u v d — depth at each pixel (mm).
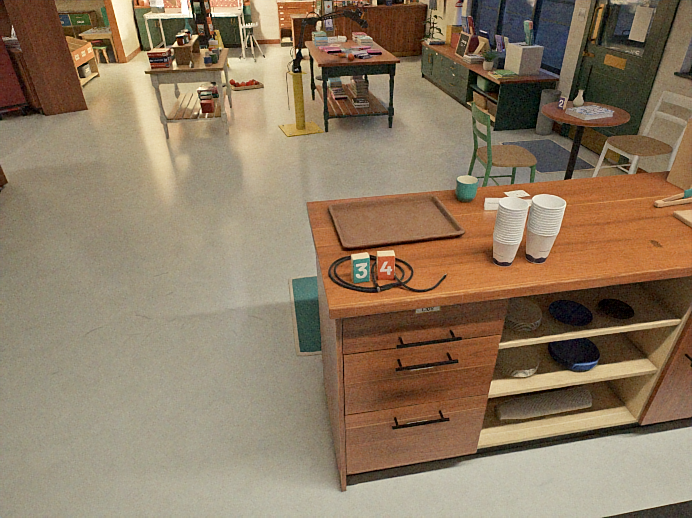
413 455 1752
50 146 5161
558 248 1523
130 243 3384
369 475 1854
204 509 1747
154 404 2161
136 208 3857
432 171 4445
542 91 5114
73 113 6256
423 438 1707
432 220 1687
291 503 1762
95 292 2892
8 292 2902
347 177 4347
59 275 3052
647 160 4110
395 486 1814
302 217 3691
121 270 3093
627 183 1945
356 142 5159
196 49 5787
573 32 4913
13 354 2445
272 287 2915
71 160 4795
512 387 1707
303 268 3088
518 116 5391
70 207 3887
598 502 1752
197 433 2026
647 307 1705
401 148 4983
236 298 2825
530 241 1418
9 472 1882
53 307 2772
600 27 4517
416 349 1457
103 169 4580
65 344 2504
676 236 1579
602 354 1842
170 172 4497
